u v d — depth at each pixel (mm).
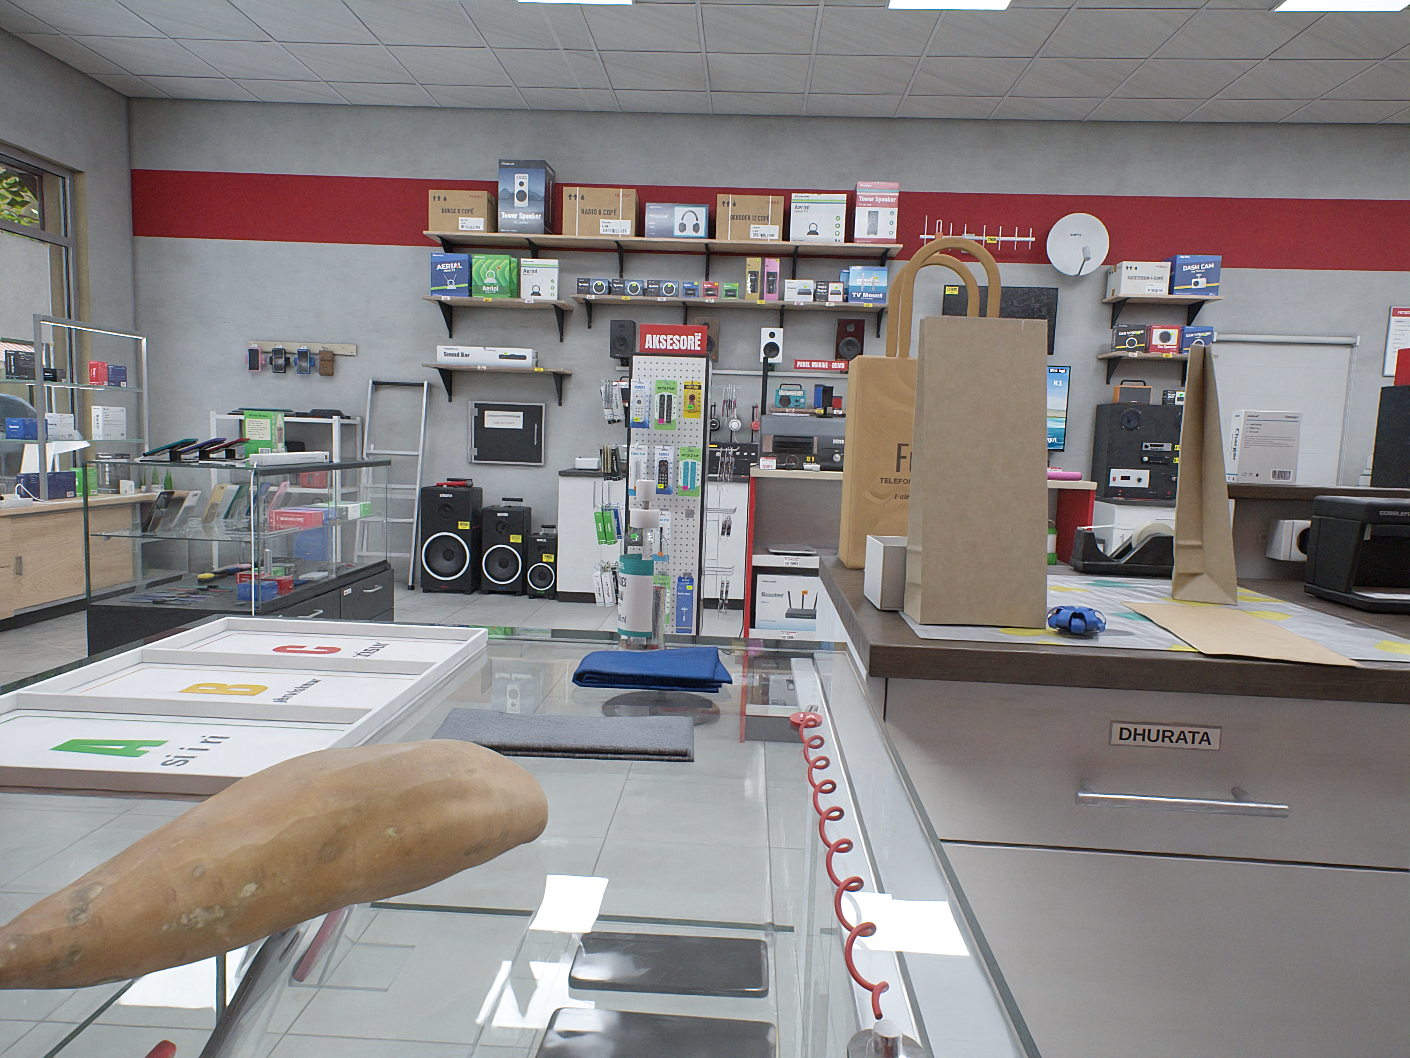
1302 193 6194
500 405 6548
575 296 6204
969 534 906
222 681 617
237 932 302
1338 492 1311
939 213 6312
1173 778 839
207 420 6691
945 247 1229
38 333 5024
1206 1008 859
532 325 6515
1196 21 4746
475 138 6407
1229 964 854
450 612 5731
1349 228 6203
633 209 6114
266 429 3944
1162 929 853
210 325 6622
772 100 6026
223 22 5191
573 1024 675
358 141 6447
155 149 6518
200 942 295
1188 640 869
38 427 5074
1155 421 6127
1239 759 835
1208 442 1101
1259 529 1362
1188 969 856
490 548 6322
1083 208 6266
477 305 6437
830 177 6322
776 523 3758
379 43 5368
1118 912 854
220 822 307
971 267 6337
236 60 5732
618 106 6237
